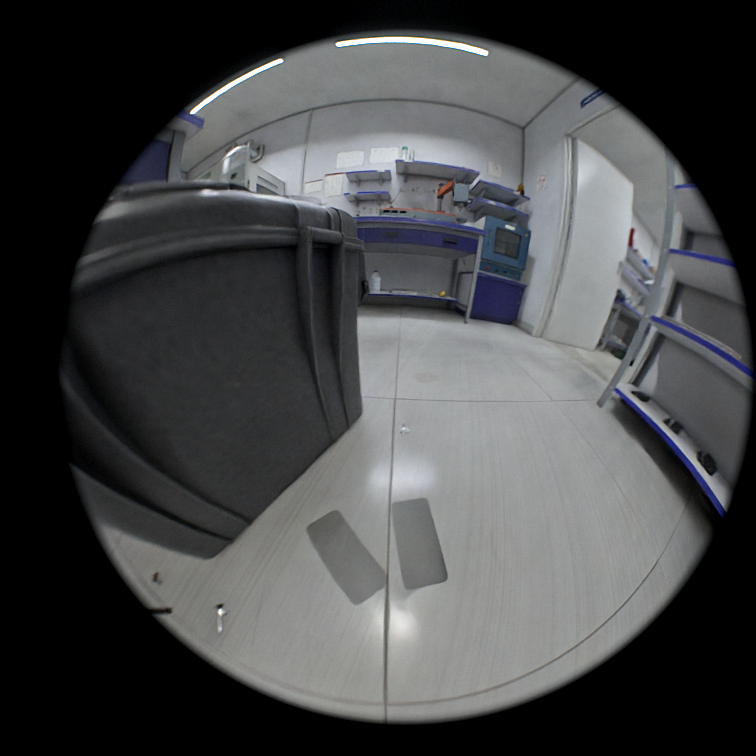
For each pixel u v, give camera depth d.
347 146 0.790
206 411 0.102
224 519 0.114
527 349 0.973
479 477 0.290
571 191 0.552
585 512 0.182
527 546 0.165
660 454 0.212
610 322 1.771
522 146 0.661
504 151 0.756
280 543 0.153
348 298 0.240
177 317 0.062
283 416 0.198
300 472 0.250
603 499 0.189
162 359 0.058
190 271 0.059
